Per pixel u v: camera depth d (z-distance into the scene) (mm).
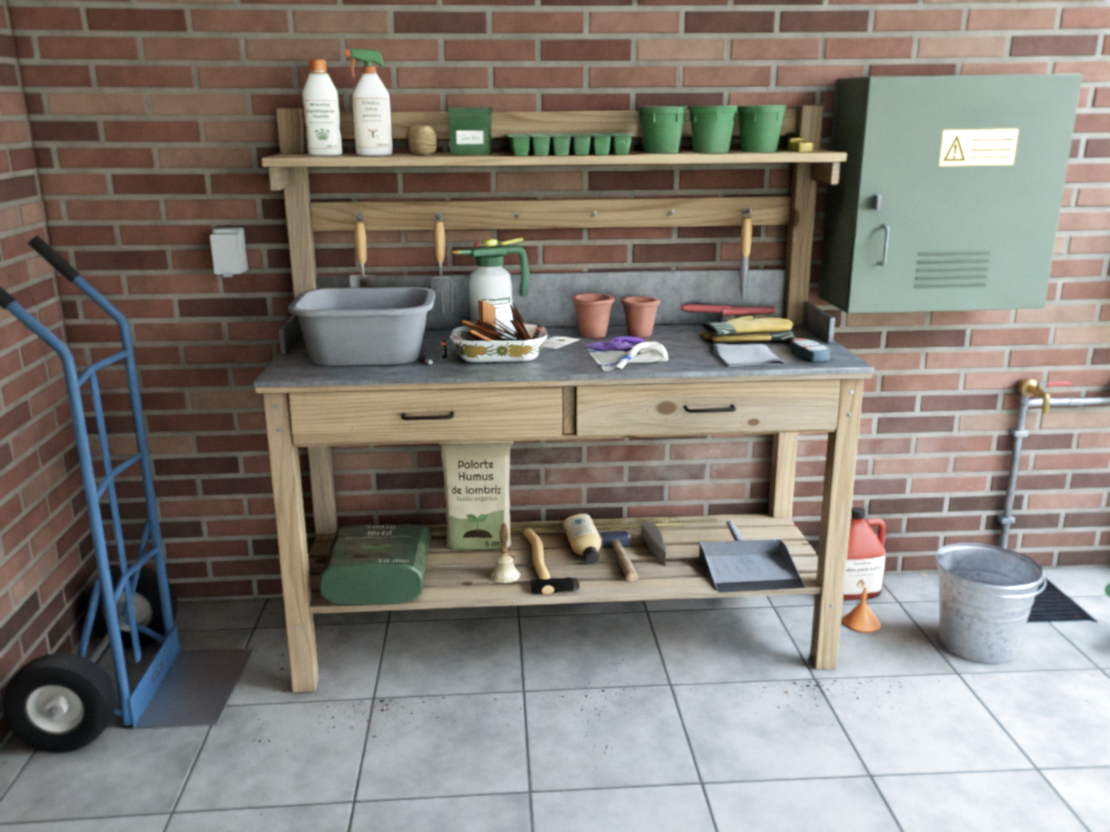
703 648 2833
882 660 2772
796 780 2287
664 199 2798
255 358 2890
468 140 2578
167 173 2717
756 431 2502
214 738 2450
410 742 2426
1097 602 3091
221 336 2863
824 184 2849
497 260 2688
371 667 2748
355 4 2618
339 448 2996
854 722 2498
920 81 2528
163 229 2759
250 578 3111
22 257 2593
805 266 2852
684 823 2152
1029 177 2626
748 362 2460
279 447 2415
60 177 2698
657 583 2684
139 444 2610
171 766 2350
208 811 2204
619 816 2174
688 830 2132
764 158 2566
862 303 2701
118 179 2710
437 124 2696
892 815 2180
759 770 2320
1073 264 2979
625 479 3097
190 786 2281
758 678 2686
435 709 2556
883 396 3070
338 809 2201
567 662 2765
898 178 2601
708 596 2644
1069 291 3003
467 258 2842
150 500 2661
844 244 2719
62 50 2602
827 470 2580
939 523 3220
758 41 2715
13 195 2550
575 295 2777
